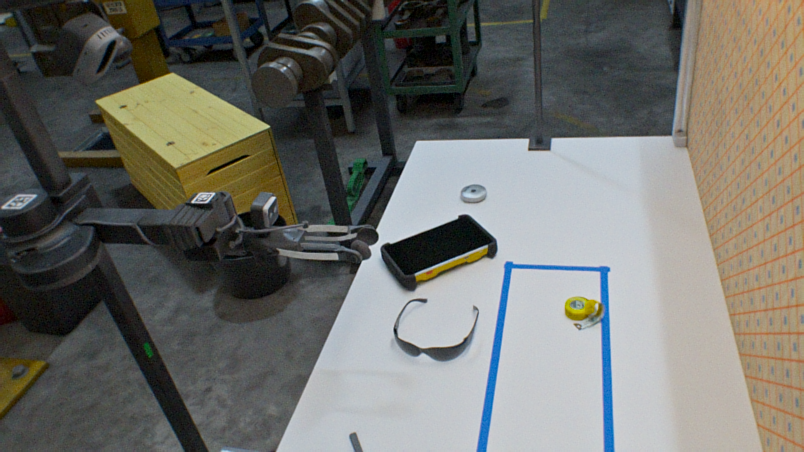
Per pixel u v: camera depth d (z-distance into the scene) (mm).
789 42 803
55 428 2069
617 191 1468
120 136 3073
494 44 4425
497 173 1614
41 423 2096
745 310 997
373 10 2671
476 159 1689
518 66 4030
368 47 2770
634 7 4632
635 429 946
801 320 744
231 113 2782
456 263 1301
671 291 1174
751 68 984
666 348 1065
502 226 1421
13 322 2579
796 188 768
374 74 2837
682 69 1508
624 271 1238
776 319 839
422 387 1073
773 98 867
